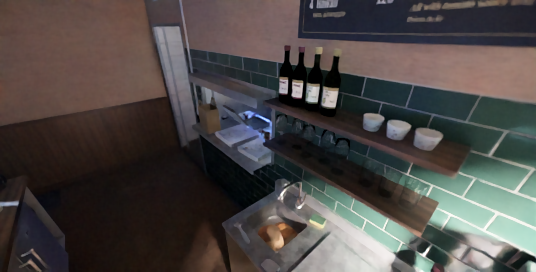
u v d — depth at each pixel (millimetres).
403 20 759
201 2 1811
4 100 2432
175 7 2229
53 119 2740
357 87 1008
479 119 720
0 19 2204
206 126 2234
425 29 721
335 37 972
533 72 607
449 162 669
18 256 1336
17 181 1795
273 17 1261
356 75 994
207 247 2242
